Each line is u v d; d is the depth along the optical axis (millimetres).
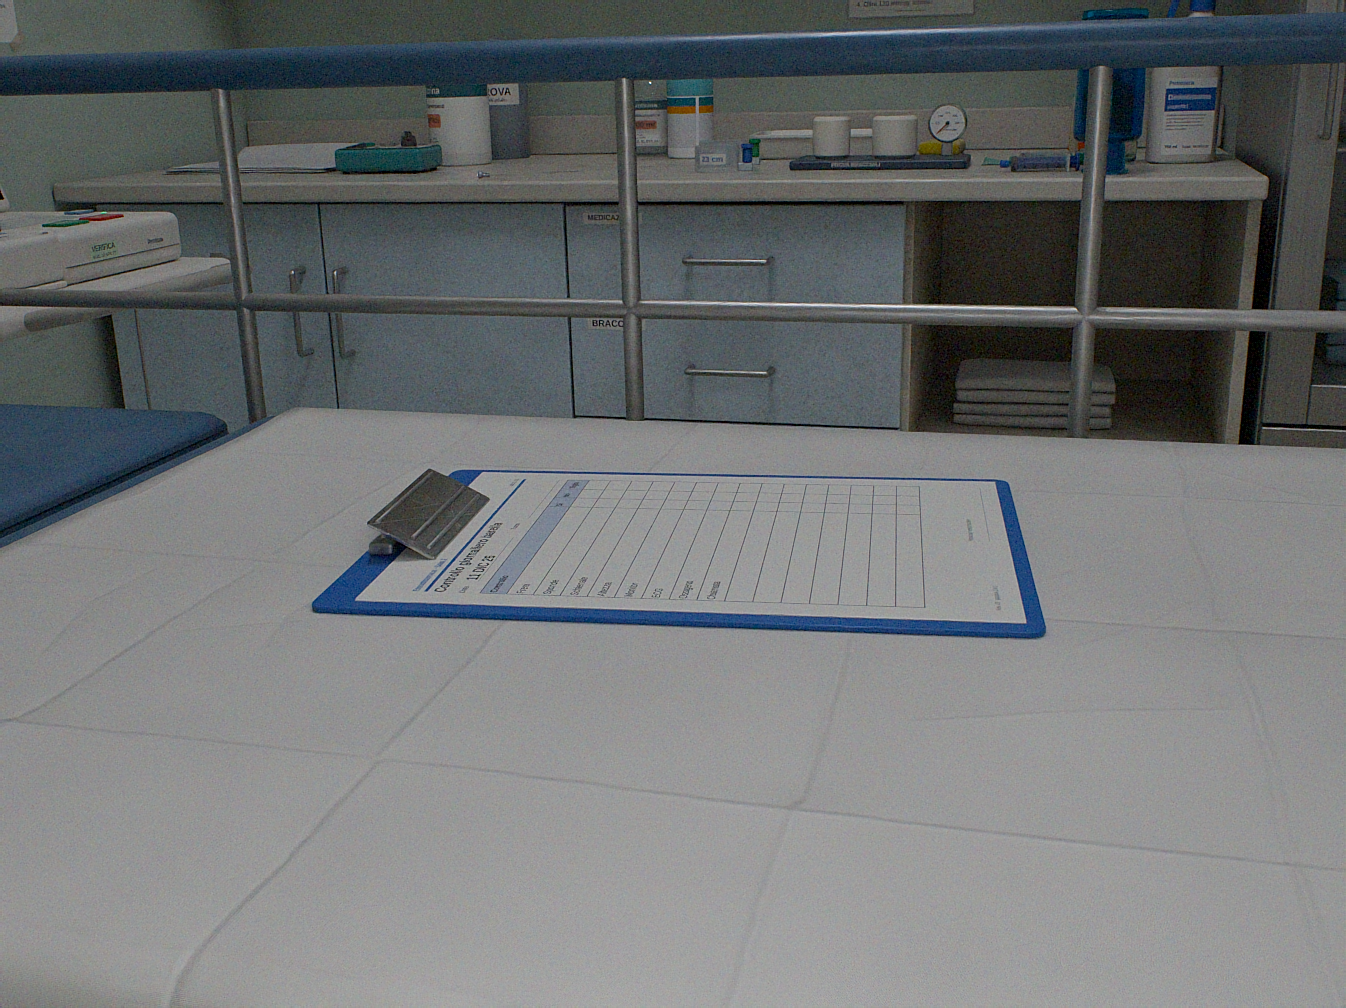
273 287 2252
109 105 2408
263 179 2241
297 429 968
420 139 2724
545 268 2124
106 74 1048
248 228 2232
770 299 2049
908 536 709
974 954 383
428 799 474
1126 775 478
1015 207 2459
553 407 2187
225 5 2725
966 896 411
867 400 2055
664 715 531
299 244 2218
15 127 2194
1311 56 843
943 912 403
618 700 545
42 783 492
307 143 2787
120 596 668
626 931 396
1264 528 719
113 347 2454
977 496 770
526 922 401
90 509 804
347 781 488
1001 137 2448
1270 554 682
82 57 1055
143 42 2488
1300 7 1787
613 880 423
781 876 424
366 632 617
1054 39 874
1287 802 458
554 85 2645
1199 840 437
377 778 489
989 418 2192
